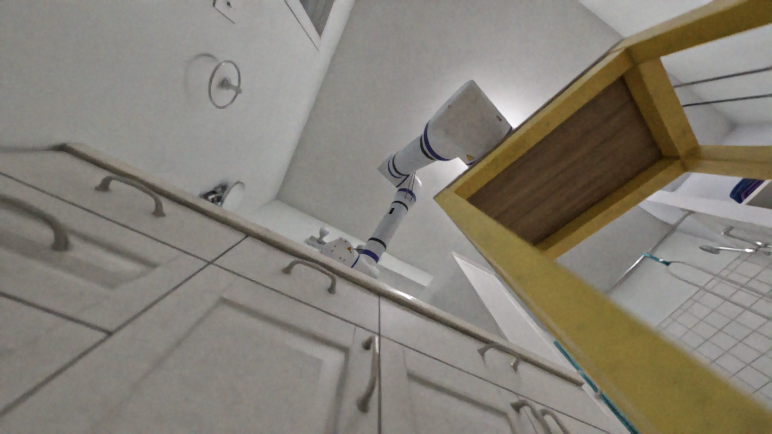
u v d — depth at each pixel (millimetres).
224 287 416
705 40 338
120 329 291
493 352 665
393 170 1156
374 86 1902
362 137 2030
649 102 463
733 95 1759
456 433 393
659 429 110
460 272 1666
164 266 394
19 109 435
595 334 153
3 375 217
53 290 292
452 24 1765
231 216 585
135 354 277
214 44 766
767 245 1419
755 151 402
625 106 490
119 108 592
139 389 259
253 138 1289
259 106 1193
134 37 550
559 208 563
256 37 934
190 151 892
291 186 2173
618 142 513
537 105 1940
